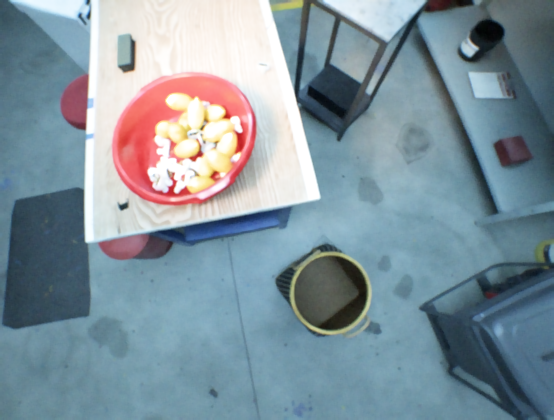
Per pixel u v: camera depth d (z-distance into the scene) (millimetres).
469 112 1582
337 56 1925
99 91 837
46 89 1887
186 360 1428
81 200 1656
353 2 945
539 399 918
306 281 1520
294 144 779
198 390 1388
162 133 698
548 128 1552
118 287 1527
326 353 1436
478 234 1589
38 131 1796
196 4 930
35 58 1961
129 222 726
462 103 1599
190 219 727
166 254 1576
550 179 1468
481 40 1521
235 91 665
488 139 1535
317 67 1898
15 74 1923
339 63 1908
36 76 1918
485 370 1036
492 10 1822
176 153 718
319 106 1643
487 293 1243
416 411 1350
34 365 1418
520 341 955
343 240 1590
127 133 678
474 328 1049
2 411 1369
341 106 1529
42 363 1420
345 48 1946
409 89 1854
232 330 1471
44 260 1560
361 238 1592
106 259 1568
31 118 1824
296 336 1461
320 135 1758
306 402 1371
